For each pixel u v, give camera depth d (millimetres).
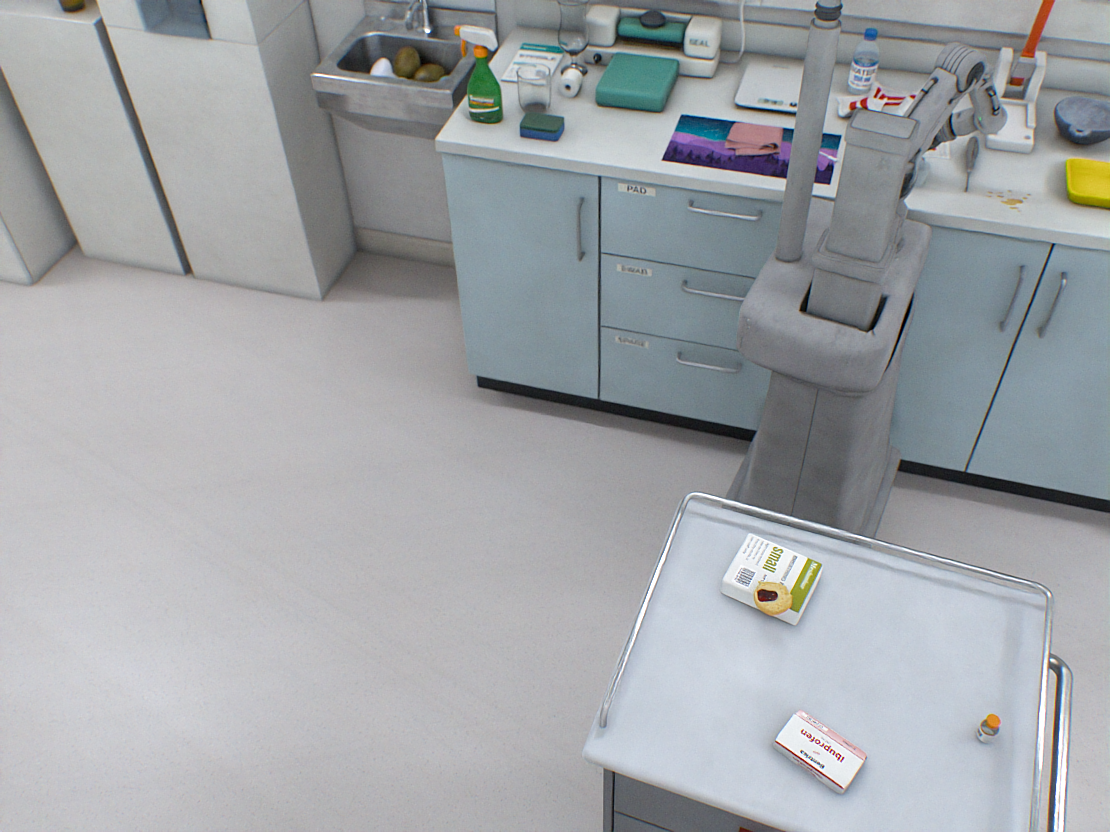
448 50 2868
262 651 2538
